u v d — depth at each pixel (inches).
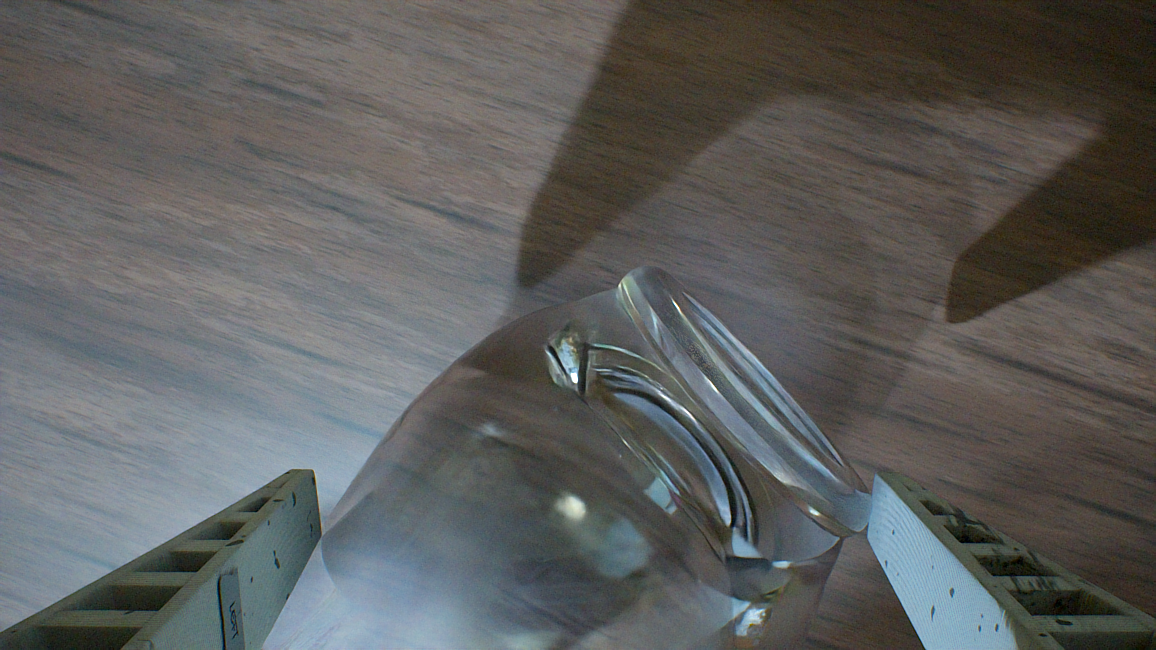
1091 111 6.02
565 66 6.37
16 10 6.77
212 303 6.99
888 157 6.23
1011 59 6.03
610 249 6.56
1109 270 6.19
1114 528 6.49
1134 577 6.53
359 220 6.74
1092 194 6.11
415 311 6.82
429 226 6.69
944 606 3.88
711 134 6.34
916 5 6.04
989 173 6.17
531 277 6.67
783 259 6.43
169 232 6.93
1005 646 3.30
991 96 6.08
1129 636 3.17
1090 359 6.30
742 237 6.44
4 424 7.39
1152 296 6.18
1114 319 6.24
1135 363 6.27
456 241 6.68
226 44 6.63
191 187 6.85
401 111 6.56
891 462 6.59
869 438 6.58
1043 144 6.10
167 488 7.32
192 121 6.76
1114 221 6.13
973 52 6.05
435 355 6.86
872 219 6.31
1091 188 6.11
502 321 6.75
